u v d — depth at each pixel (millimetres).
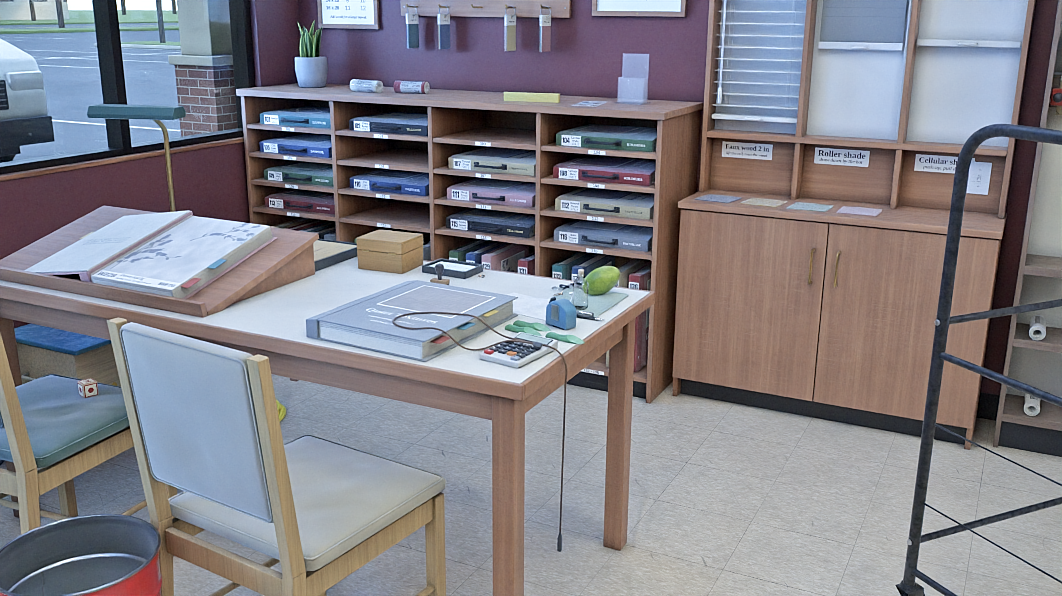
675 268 4015
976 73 3529
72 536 2089
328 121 4385
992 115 3539
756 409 3906
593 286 2646
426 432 3675
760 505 3153
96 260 2700
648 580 2737
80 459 2483
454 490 3237
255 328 2398
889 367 3594
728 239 3746
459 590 2684
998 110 3526
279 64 4735
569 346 2287
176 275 2592
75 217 3829
